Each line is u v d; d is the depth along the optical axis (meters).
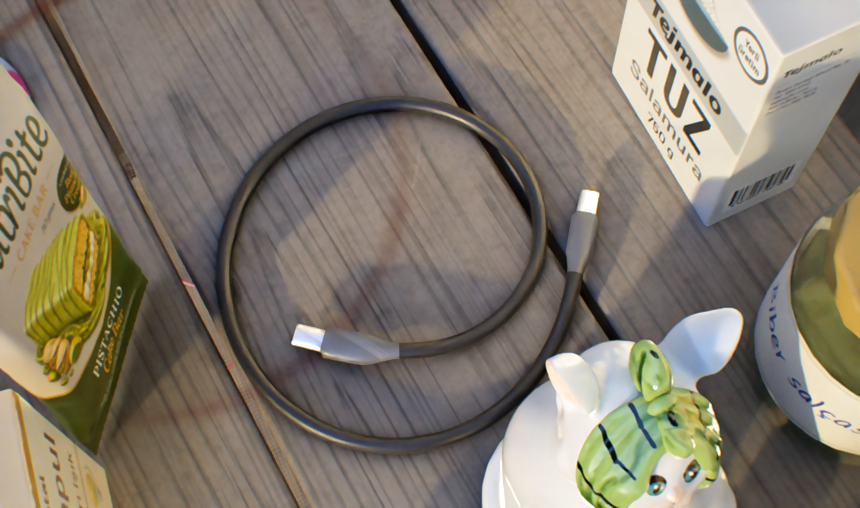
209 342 0.532
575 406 0.376
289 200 0.553
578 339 0.526
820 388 0.446
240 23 0.587
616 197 0.550
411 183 0.555
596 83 0.571
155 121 0.570
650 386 0.362
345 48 0.581
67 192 0.415
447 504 0.502
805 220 0.543
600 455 0.368
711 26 0.453
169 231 0.550
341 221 0.549
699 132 0.504
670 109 0.523
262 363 0.526
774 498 0.500
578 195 0.551
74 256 0.431
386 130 0.565
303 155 0.561
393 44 0.581
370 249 0.544
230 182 0.558
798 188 0.549
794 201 0.547
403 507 0.503
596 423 0.371
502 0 0.588
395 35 0.583
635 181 0.552
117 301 0.483
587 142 0.560
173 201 0.555
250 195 0.550
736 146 0.476
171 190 0.557
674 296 0.532
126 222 0.553
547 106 0.567
